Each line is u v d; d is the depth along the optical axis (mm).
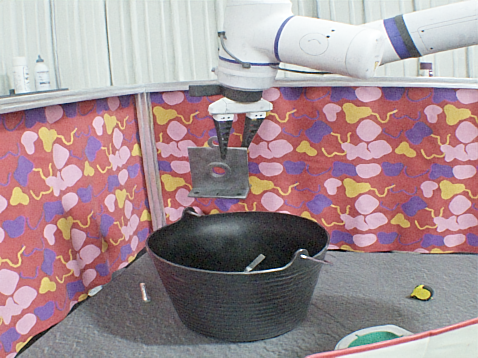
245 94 750
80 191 983
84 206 998
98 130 1038
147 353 770
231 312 747
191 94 817
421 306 876
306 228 932
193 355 761
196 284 730
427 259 1110
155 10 2405
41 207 861
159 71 2539
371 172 1120
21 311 796
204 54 2428
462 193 1080
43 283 848
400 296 931
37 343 794
